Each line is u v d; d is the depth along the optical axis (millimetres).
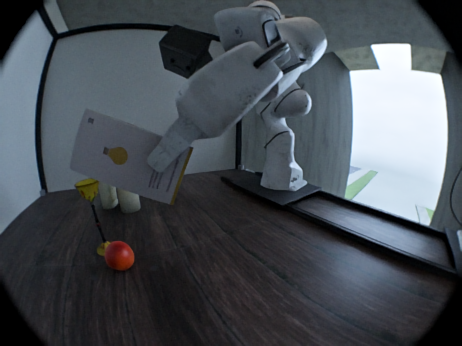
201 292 191
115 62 536
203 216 433
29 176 304
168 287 192
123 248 207
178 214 436
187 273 227
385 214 345
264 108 573
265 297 181
